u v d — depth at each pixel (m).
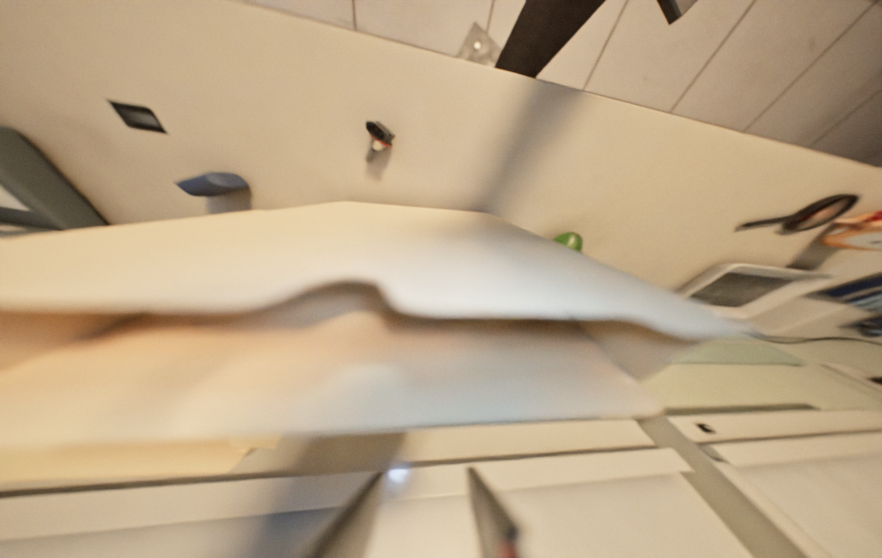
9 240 0.112
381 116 0.214
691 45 0.651
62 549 0.116
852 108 0.800
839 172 0.289
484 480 0.071
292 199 0.270
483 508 0.060
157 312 0.089
